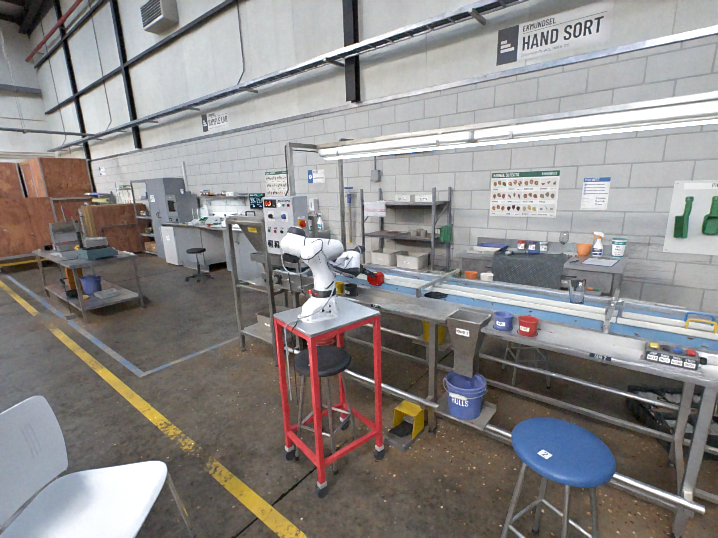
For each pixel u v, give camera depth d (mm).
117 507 1323
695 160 2888
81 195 11586
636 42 2951
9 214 7541
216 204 7473
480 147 3912
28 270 7817
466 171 4064
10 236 7593
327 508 1808
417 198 4183
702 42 2731
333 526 1712
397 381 2944
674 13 2790
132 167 9719
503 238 3961
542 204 3644
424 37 4044
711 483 1877
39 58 12744
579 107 3290
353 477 1994
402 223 4736
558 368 3060
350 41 4528
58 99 12378
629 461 2040
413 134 2256
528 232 3787
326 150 2679
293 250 1898
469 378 2069
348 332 3954
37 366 3415
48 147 13853
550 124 1751
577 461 1236
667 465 2003
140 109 8720
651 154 3047
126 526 1244
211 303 5123
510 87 3609
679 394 2418
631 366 1544
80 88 10889
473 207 4098
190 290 5825
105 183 11236
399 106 4414
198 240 6917
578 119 1677
